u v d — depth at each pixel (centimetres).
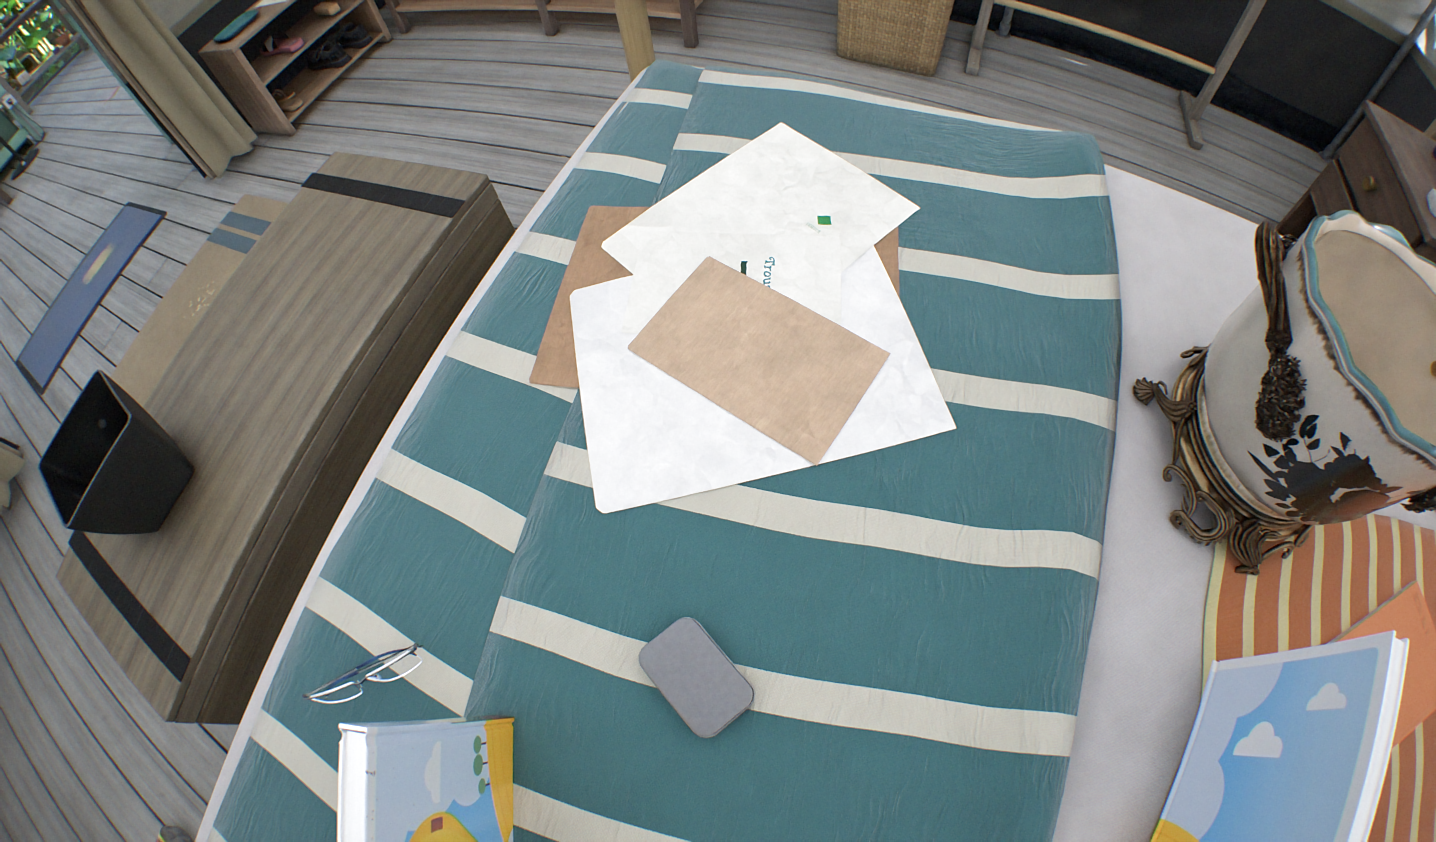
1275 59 136.2
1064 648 41.3
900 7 150.4
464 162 164.7
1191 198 68.2
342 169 100.5
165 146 207.4
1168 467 48.9
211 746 91.4
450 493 56.1
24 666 97.6
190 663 58.9
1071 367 55.8
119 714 93.5
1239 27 119.8
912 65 166.8
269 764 43.6
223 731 93.1
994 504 51.0
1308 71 131.5
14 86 356.2
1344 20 110.5
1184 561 47.0
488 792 38.5
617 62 182.4
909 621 47.3
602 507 53.9
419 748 31.0
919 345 59.4
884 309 61.7
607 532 53.1
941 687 44.4
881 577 49.3
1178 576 46.4
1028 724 39.3
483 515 54.9
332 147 179.3
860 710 44.4
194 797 85.7
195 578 64.1
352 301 83.7
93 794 83.1
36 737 88.3
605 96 173.3
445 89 186.6
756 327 61.3
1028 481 50.8
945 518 51.1
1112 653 44.2
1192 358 56.8
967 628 46.4
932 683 44.7
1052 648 41.8
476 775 37.3
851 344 59.8
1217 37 142.4
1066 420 52.7
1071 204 65.2
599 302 64.8
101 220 188.4
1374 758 20.0
